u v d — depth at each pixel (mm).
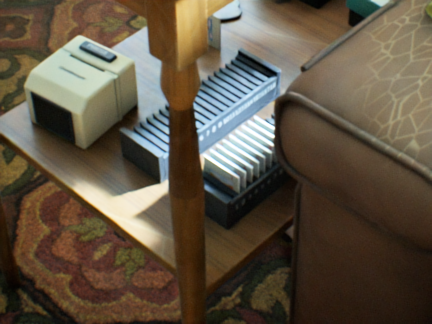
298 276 849
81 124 1121
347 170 692
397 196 668
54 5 1852
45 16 1825
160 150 1096
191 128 826
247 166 1048
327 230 777
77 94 1120
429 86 702
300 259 831
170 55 766
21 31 1790
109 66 1158
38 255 1383
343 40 762
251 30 1320
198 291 951
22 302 1318
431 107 685
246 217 1063
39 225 1427
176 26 744
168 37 756
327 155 701
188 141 831
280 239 1405
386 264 743
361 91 701
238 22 1334
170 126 827
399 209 670
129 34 1780
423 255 692
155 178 1107
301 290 850
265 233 1045
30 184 1492
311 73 727
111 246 1397
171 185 865
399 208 670
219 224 1055
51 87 1136
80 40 1196
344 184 700
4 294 1328
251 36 1310
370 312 788
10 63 1719
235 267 1015
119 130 1114
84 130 1129
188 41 762
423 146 662
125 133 1109
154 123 1130
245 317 1299
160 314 1304
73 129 1134
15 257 1318
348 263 778
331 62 729
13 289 1335
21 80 1683
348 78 711
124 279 1350
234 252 1025
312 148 709
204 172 1069
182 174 851
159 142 1106
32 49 1749
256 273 1357
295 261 845
